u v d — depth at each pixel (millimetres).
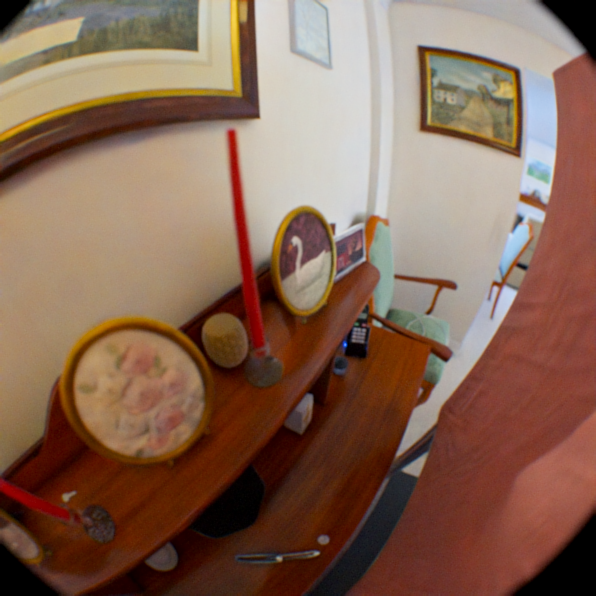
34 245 183
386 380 707
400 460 690
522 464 107
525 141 658
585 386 68
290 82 456
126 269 321
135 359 212
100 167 231
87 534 110
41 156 139
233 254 518
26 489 102
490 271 1171
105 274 291
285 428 599
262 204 543
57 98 123
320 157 685
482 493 140
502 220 987
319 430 589
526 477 87
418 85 886
